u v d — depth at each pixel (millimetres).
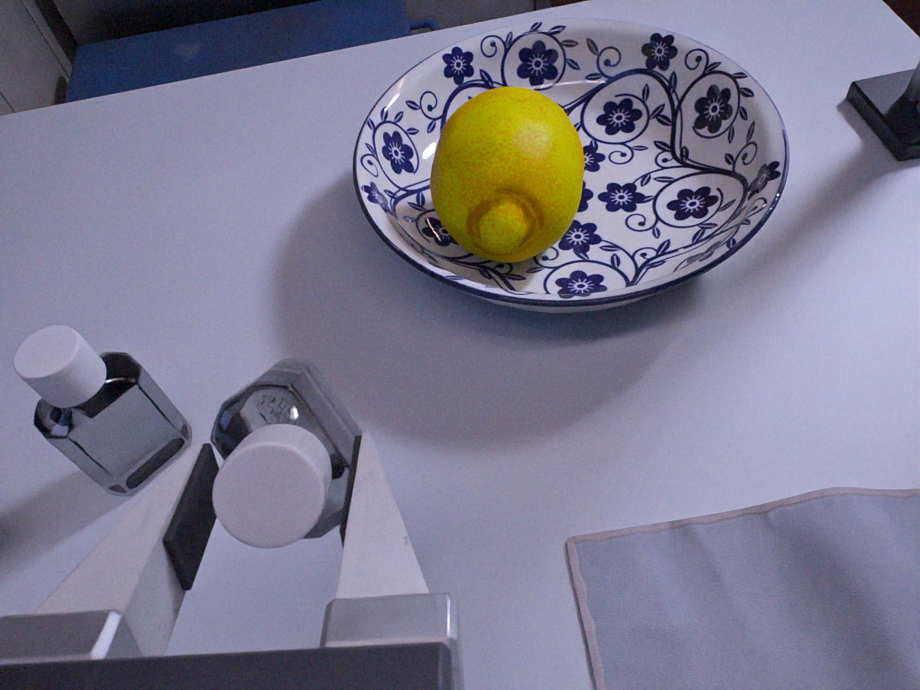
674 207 378
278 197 430
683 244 358
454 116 337
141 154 466
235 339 371
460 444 324
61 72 865
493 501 307
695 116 400
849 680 252
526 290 351
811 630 264
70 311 393
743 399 324
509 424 328
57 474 335
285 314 378
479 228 319
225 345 369
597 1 517
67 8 840
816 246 370
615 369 339
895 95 412
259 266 399
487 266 365
